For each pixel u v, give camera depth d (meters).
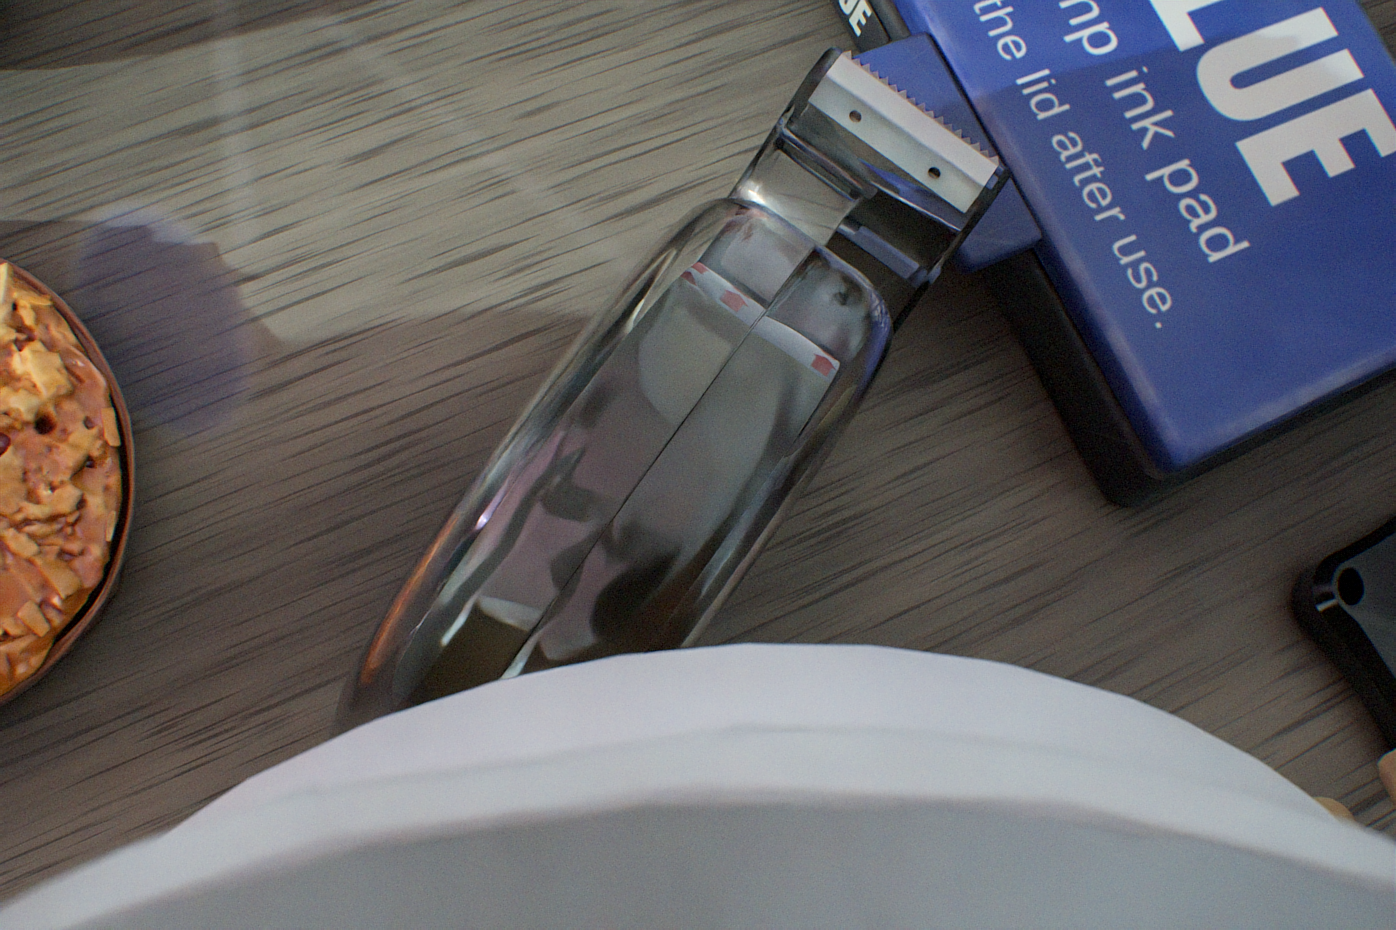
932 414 0.280
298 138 0.272
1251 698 0.277
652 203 0.281
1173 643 0.277
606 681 0.093
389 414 0.263
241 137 0.271
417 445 0.263
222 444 0.257
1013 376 0.284
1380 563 0.278
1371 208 0.281
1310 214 0.278
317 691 0.250
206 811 0.096
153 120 0.269
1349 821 0.148
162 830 0.240
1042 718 0.089
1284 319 0.272
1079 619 0.275
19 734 0.240
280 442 0.259
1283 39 0.287
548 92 0.283
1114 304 0.267
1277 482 0.288
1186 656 0.277
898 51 0.272
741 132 0.287
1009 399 0.283
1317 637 0.279
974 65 0.274
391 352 0.266
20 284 0.249
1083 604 0.276
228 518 0.254
